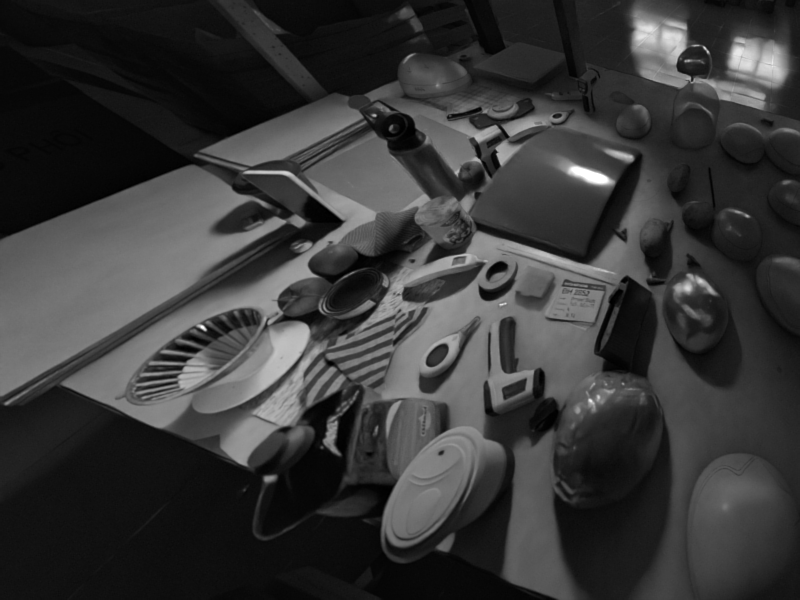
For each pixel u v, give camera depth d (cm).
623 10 388.7
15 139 101.0
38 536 67.3
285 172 54.5
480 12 115.7
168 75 124.6
